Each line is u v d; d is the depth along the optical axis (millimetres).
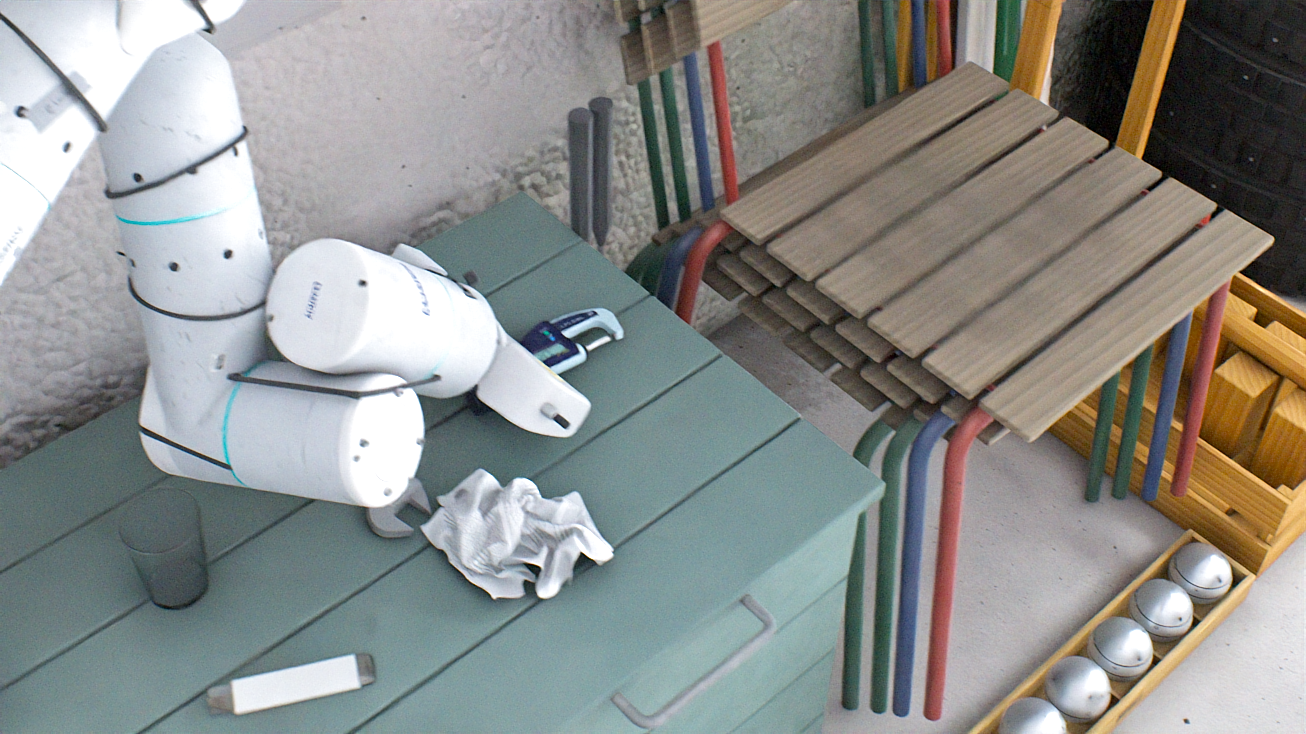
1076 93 2699
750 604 1310
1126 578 1972
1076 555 1998
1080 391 1462
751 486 1395
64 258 1435
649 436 1437
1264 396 2044
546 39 1727
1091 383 1470
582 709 1228
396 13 1560
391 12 1556
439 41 1618
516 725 1217
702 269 1677
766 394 1477
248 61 1466
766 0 1587
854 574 1683
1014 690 1798
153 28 1039
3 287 1405
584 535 1320
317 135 1572
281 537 1349
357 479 1173
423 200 1724
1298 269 2309
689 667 1352
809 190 1673
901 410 1584
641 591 1311
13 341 1445
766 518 1369
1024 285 1568
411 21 1578
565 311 1556
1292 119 2161
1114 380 1923
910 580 1603
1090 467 2018
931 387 1512
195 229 1167
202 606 1295
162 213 1160
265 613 1291
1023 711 1740
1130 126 2198
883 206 1655
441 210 1749
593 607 1299
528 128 1782
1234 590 1902
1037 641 1903
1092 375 1477
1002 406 1448
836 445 1431
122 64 1037
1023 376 1476
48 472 1398
